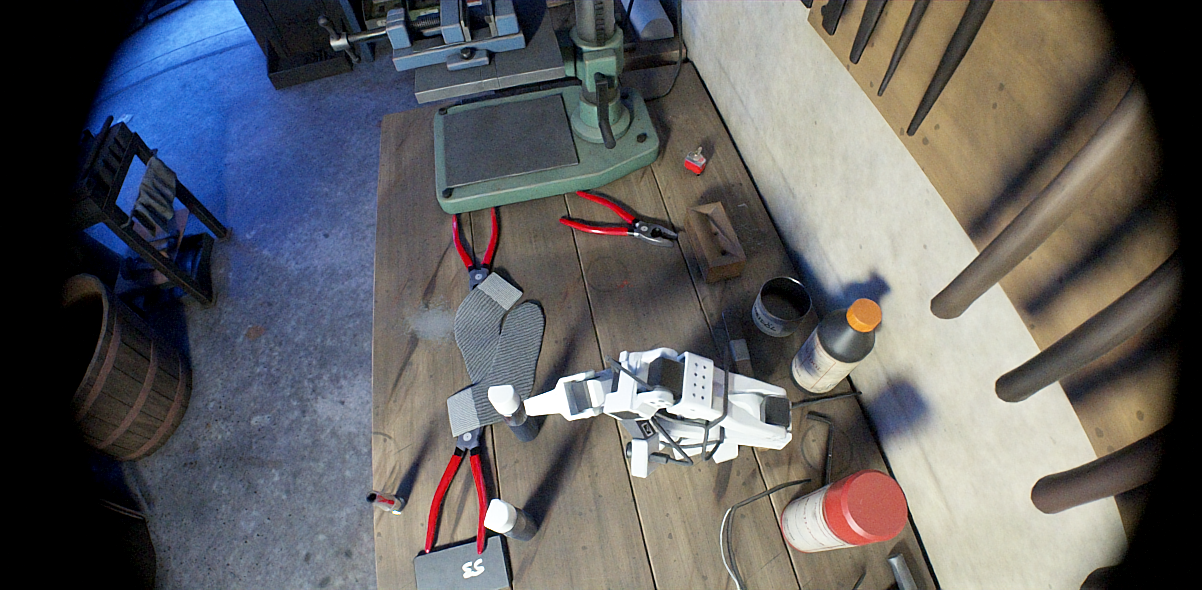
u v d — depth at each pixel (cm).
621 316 73.9
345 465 148.0
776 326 68.9
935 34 39.2
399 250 80.6
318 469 147.3
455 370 69.9
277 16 230.9
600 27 70.2
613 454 63.8
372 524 139.4
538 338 71.7
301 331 171.7
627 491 61.5
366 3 244.4
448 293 76.3
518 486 61.9
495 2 66.7
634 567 57.1
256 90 245.1
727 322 71.4
